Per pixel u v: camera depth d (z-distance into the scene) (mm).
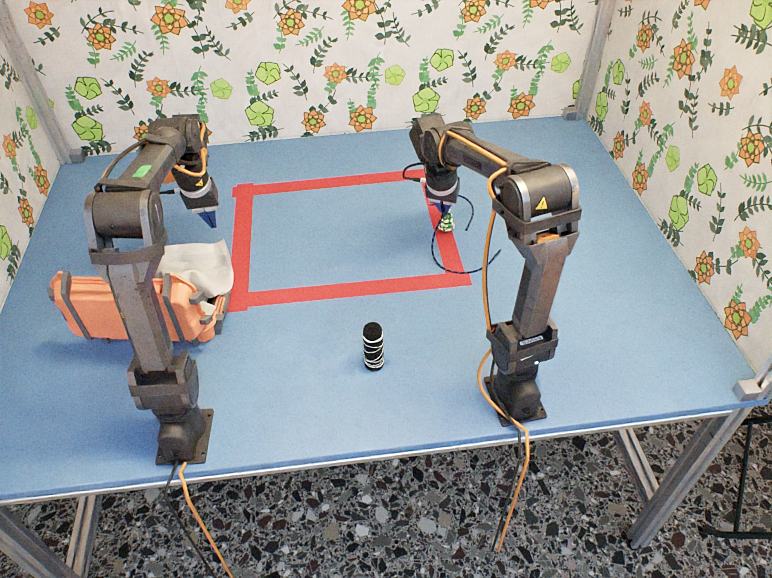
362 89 1554
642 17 1330
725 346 1125
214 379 1094
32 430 1027
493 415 1034
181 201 1450
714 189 1145
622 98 1458
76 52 1396
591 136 1611
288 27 1418
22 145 1374
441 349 1132
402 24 1447
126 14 1351
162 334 856
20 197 1342
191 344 1150
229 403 1059
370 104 1588
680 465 1276
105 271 785
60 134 1514
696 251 1224
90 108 1497
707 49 1121
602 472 1712
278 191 1470
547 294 853
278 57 1467
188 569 1549
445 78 1561
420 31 1465
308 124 1606
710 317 1174
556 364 1104
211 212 1208
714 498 1652
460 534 1600
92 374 1106
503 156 815
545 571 1531
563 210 811
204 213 1208
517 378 985
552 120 1668
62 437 1017
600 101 1574
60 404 1063
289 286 1251
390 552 1571
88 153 1584
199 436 1003
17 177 1338
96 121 1523
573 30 1511
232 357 1128
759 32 984
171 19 1371
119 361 1125
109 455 993
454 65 1539
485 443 1047
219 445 1003
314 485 1701
